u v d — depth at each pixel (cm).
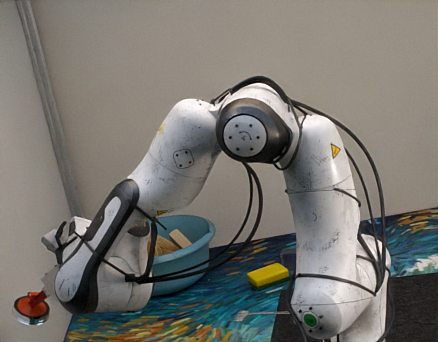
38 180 259.7
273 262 275.7
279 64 278.3
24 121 256.7
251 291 260.8
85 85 280.8
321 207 164.1
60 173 285.5
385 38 275.7
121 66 279.0
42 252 250.6
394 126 283.1
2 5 256.2
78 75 279.9
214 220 292.3
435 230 274.6
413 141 284.4
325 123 163.6
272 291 258.3
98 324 260.1
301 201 165.2
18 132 249.0
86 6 274.2
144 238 178.9
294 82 279.7
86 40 277.0
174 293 269.2
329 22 274.6
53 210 269.6
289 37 276.0
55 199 274.0
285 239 289.6
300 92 280.6
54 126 282.0
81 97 281.8
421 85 279.5
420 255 261.3
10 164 236.7
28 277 234.3
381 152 285.5
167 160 166.3
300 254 168.2
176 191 167.9
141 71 279.4
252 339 235.6
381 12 273.6
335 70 278.6
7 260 220.5
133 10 274.3
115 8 274.2
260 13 274.1
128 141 285.5
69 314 266.0
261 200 166.0
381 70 278.4
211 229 272.2
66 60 278.7
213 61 278.3
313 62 278.0
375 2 272.8
